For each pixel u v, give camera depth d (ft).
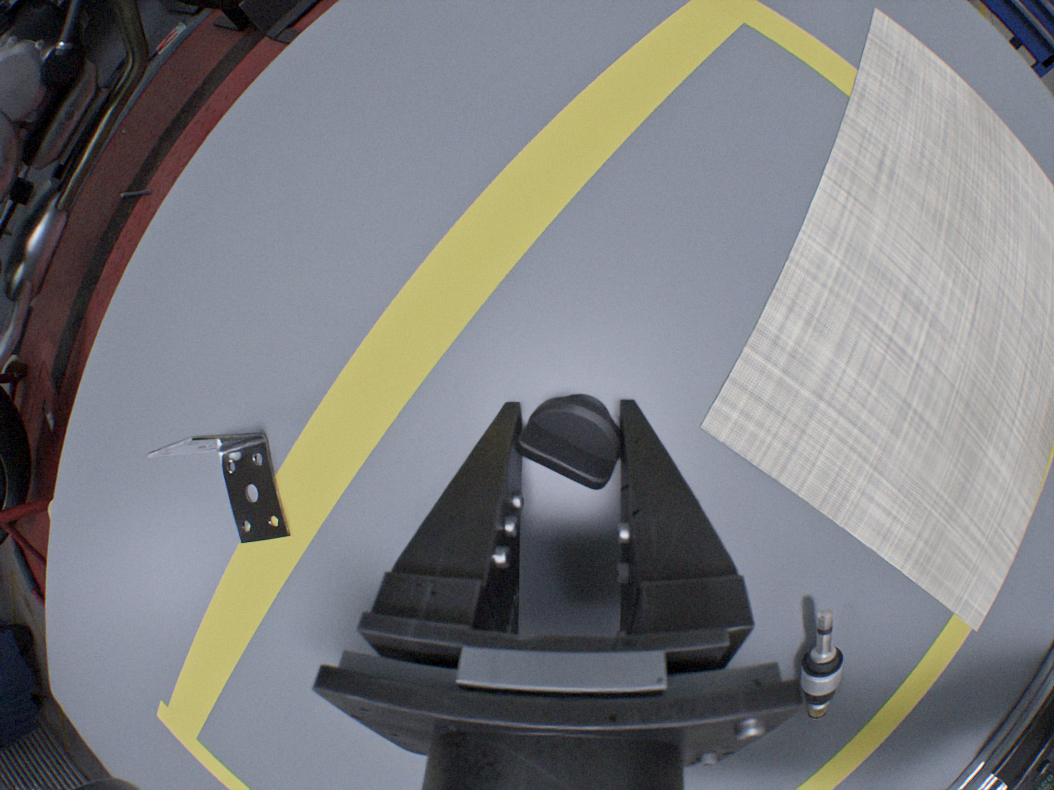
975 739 0.415
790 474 0.510
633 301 0.543
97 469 0.644
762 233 0.528
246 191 0.613
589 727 0.202
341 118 0.598
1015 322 0.460
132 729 0.641
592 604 0.536
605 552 0.537
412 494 0.563
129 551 0.627
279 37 1.684
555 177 0.557
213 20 1.847
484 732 0.224
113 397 0.640
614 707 0.211
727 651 0.275
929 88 0.483
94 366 0.653
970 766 0.396
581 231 0.552
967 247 0.478
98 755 0.686
